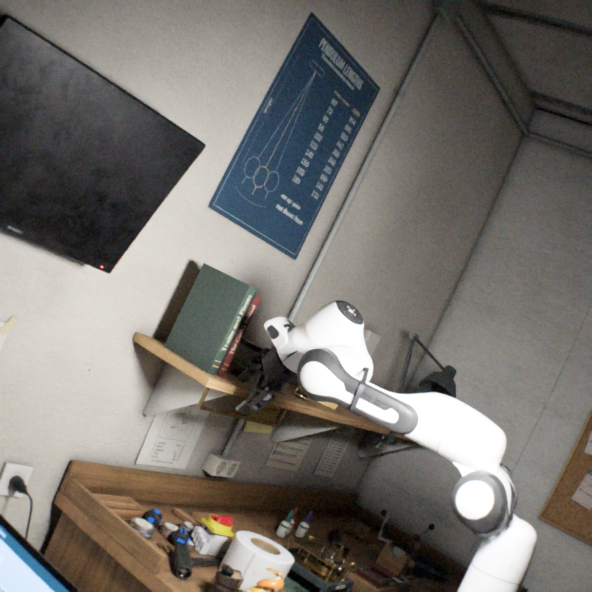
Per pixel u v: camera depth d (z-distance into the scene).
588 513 2.605
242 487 2.390
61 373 1.684
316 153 2.096
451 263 2.998
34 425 1.671
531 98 3.053
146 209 1.529
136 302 1.789
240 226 1.969
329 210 2.244
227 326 1.735
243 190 1.927
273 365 1.642
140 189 1.486
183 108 1.673
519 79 2.904
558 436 2.753
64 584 1.169
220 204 1.880
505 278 3.017
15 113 1.196
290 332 1.626
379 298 2.658
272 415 2.413
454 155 2.703
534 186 3.044
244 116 1.831
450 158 2.688
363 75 2.124
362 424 2.323
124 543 1.648
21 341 1.562
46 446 1.722
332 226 2.268
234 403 2.237
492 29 2.597
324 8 1.893
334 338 1.566
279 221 2.083
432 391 2.379
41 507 1.774
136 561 1.620
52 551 1.781
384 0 2.066
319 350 1.498
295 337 1.605
